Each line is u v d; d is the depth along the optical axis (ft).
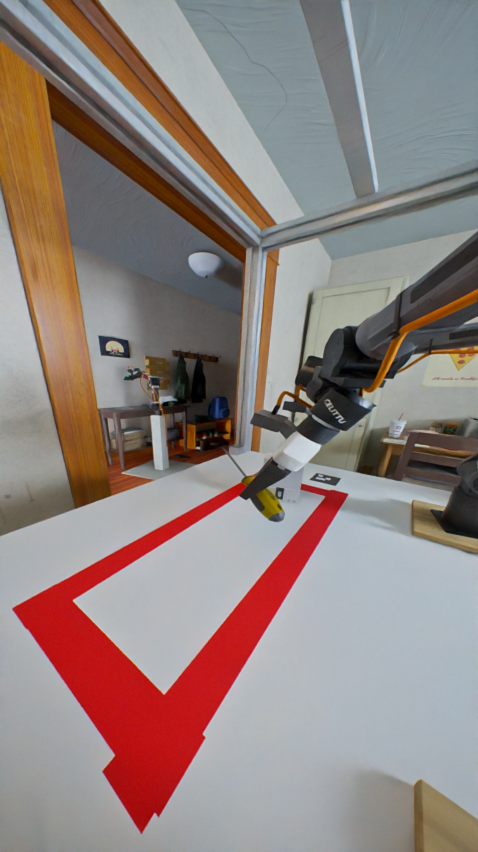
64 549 1.123
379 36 2.447
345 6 0.809
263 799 0.469
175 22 2.312
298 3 2.253
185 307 10.007
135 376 7.936
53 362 2.158
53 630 0.764
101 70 0.970
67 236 2.018
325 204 4.754
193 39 2.478
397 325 0.578
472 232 5.363
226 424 13.085
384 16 2.314
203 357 11.491
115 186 4.492
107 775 0.490
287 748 0.535
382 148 3.596
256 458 2.564
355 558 1.132
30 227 1.830
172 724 0.565
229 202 1.656
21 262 1.845
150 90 2.220
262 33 2.455
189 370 11.063
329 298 5.918
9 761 0.504
